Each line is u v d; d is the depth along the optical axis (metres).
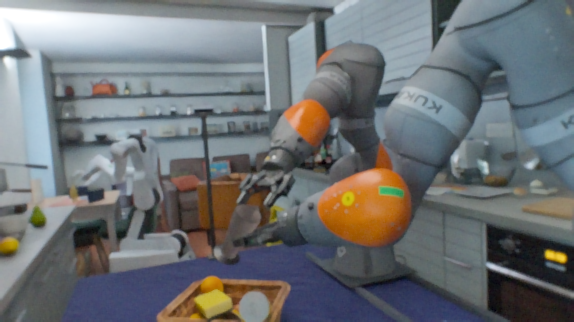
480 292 1.630
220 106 6.536
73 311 1.313
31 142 4.813
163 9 3.378
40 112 4.831
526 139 0.673
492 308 1.579
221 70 6.508
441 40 0.713
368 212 0.604
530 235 1.399
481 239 1.603
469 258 1.668
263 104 6.823
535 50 0.573
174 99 6.247
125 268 2.945
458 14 0.662
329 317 1.166
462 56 0.676
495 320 1.059
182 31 4.352
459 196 1.879
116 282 1.553
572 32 0.570
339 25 3.134
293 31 3.925
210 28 4.298
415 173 0.685
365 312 1.183
